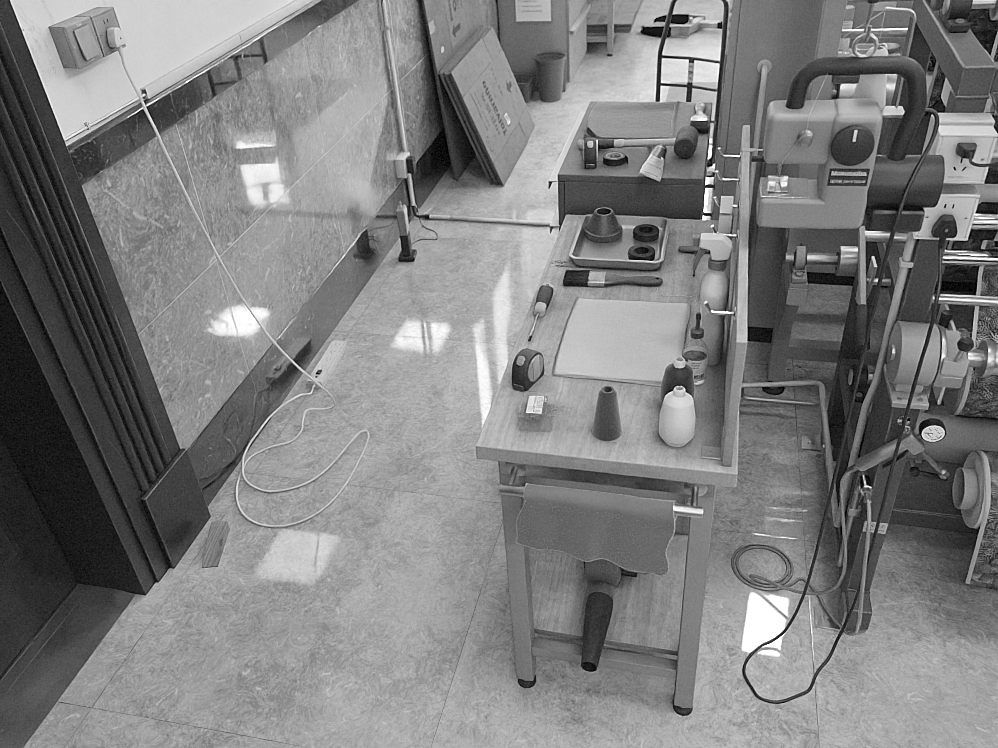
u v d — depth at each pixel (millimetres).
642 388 1623
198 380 2419
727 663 1981
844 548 1889
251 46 2530
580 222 2147
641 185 2191
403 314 3329
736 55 2478
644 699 1919
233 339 2580
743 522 2332
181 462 2311
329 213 3153
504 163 4321
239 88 2503
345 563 2302
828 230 3170
